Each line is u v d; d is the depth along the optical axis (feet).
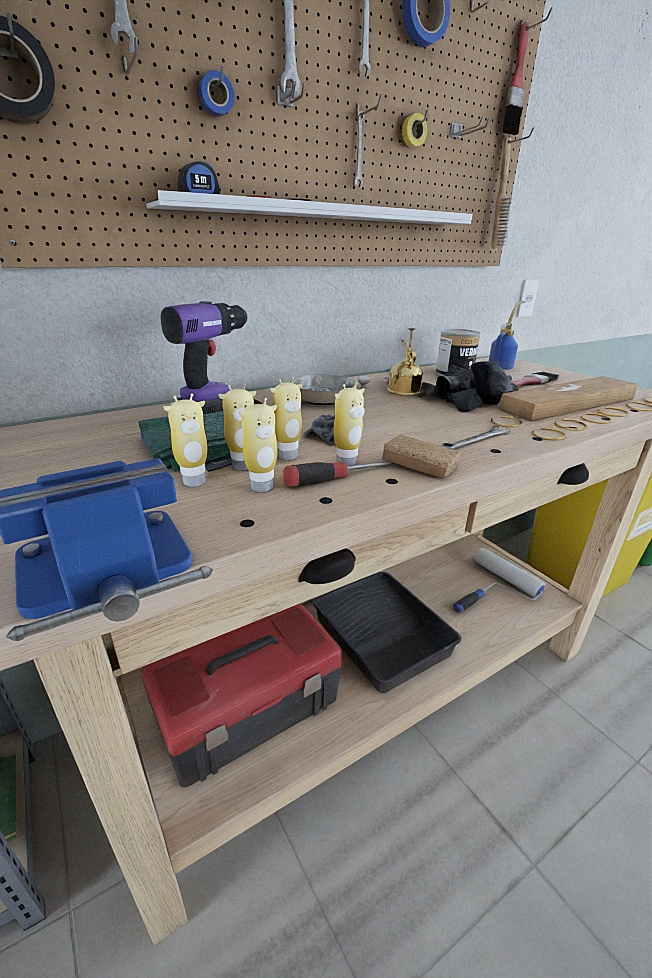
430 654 3.999
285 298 3.581
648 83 4.684
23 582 1.479
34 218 2.530
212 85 2.687
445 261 4.161
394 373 3.614
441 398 3.573
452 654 4.015
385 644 4.068
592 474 3.452
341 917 3.015
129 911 3.022
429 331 4.507
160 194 2.530
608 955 2.856
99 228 2.706
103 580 1.281
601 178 4.898
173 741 2.708
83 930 2.929
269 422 1.994
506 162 3.950
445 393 3.470
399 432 2.889
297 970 2.783
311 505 2.049
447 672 3.842
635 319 6.447
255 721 3.071
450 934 2.945
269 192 3.124
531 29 3.647
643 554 6.431
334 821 3.536
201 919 2.994
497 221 4.126
